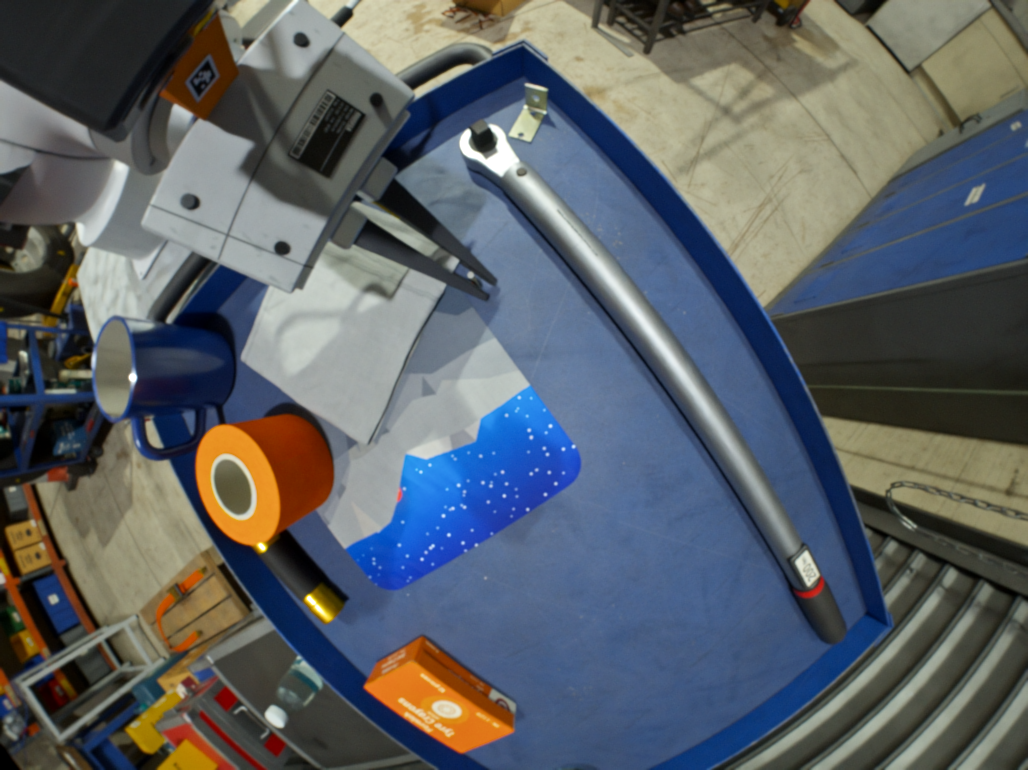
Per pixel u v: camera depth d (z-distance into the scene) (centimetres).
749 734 18.8
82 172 5.0
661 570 21.7
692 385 19.0
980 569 23.4
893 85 111.8
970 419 37.7
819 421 18.7
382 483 21.8
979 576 23.4
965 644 18.2
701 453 22.0
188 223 7.6
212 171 7.5
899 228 63.8
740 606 21.6
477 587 21.7
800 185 109.0
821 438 19.3
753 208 108.6
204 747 30.7
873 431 66.8
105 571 103.6
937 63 86.2
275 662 43.6
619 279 19.2
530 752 21.2
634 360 22.1
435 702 18.4
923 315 42.0
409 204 15.2
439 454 21.8
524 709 21.4
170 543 104.8
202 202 7.7
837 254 90.5
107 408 12.9
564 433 21.8
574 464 21.8
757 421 22.0
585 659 21.5
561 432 21.9
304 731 43.0
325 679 18.1
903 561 39.4
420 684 18.5
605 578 21.7
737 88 110.2
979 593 21.5
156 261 23.3
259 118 7.8
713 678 21.4
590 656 21.5
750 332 21.2
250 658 43.5
